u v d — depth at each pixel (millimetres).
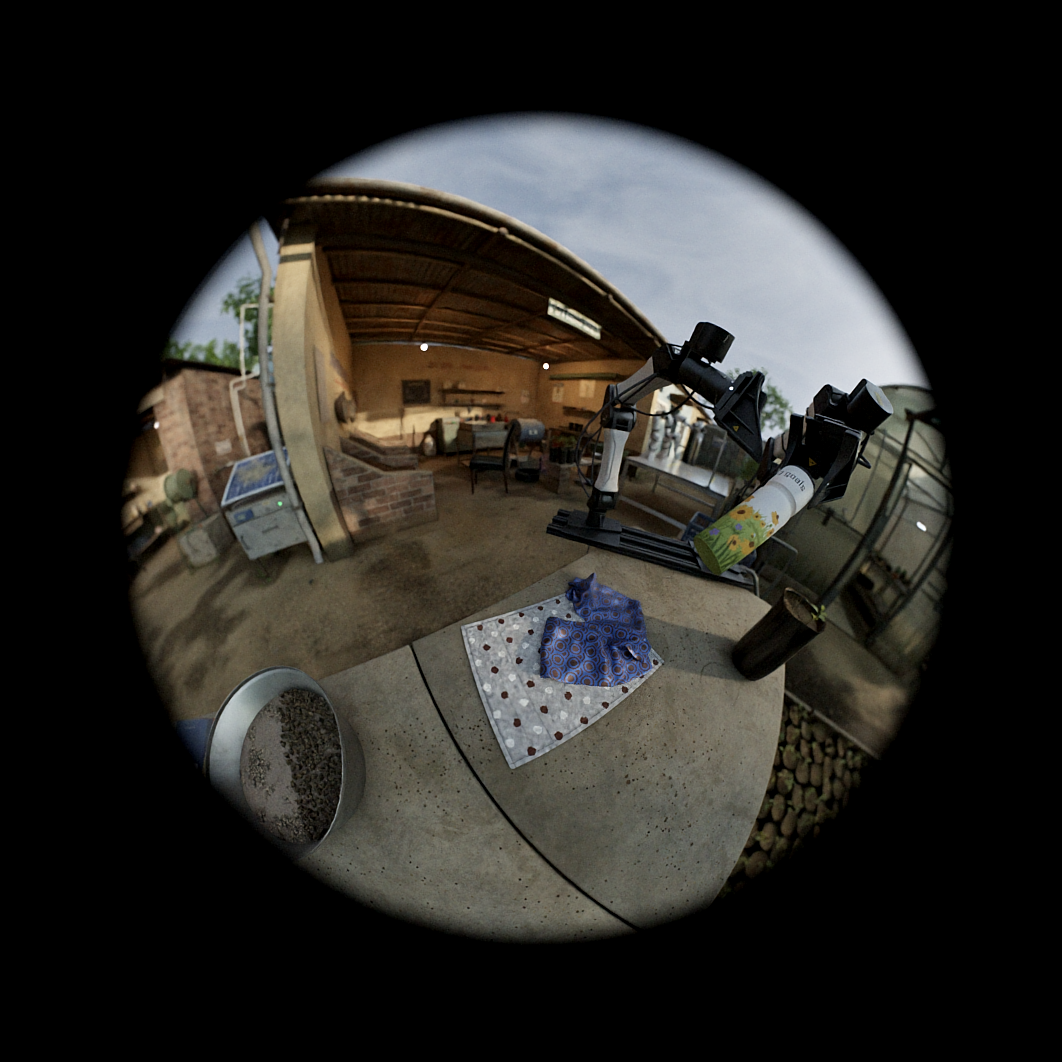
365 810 84
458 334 3208
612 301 1529
